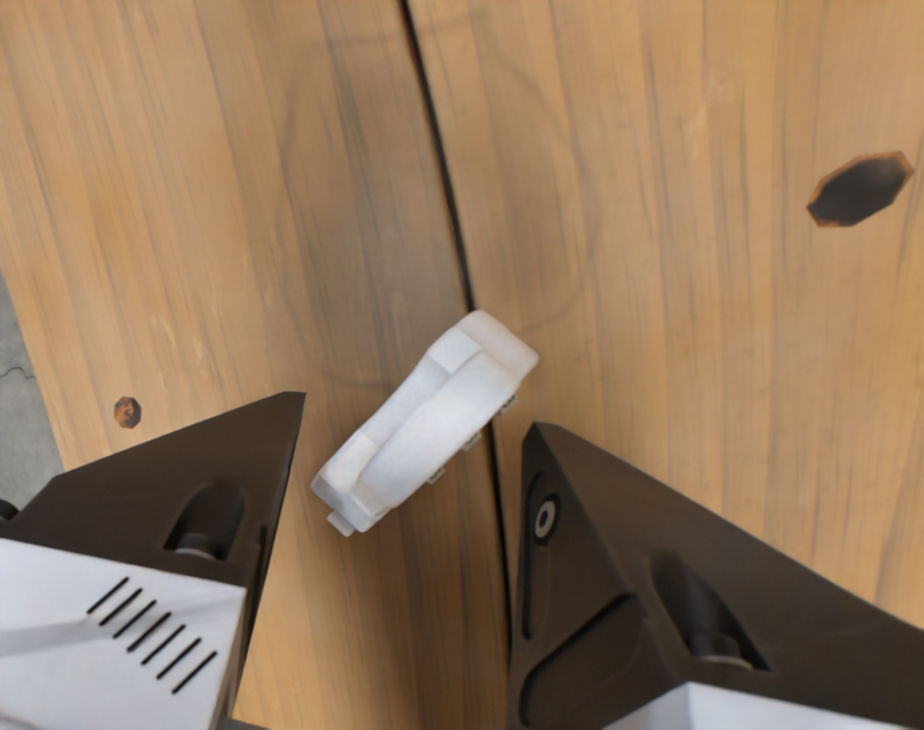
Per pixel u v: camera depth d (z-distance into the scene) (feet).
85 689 0.171
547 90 0.468
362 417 0.698
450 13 0.481
